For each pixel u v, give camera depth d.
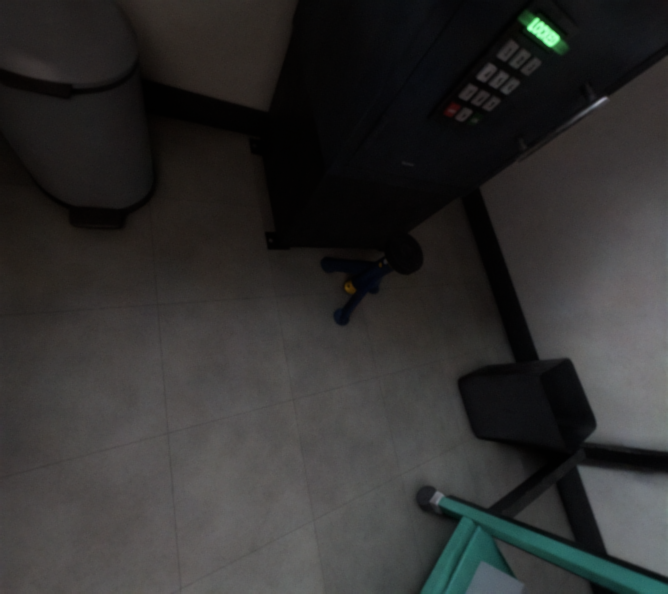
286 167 0.779
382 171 0.614
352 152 0.536
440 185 0.718
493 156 0.645
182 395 0.664
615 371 1.014
